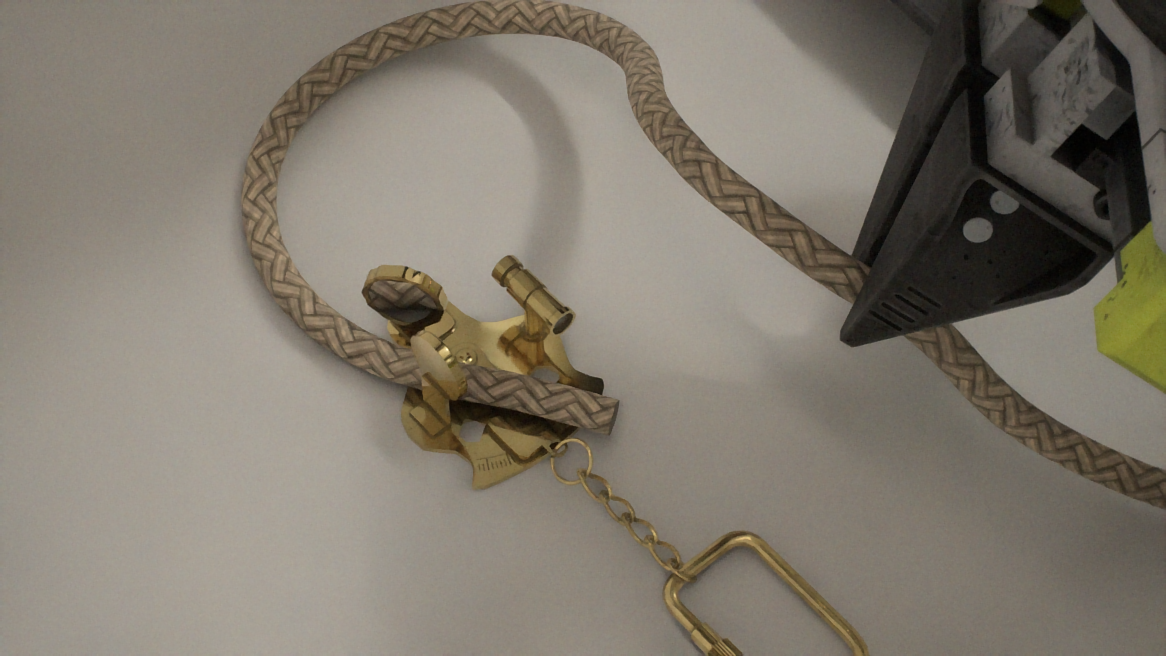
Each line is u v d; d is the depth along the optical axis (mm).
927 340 591
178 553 630
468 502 636
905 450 642
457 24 694
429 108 695
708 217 677
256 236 666
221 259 672
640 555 629
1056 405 648
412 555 629
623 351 657
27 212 680
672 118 610
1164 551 627
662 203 679
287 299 657
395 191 682
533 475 640
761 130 690
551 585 625
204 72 702
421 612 622
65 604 624
